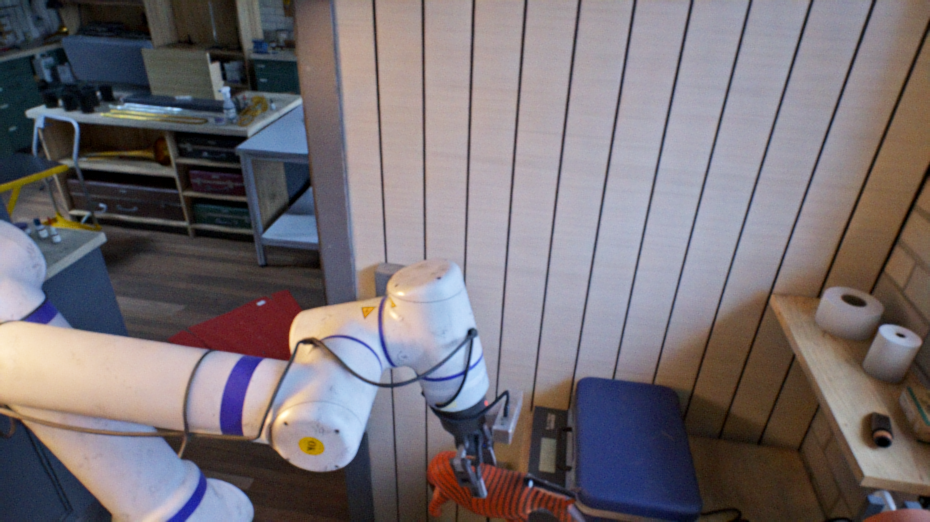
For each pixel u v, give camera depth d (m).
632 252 1.298
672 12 1.047
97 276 2.482
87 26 6.283
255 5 6.120
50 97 3.937
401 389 1.634
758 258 1.253
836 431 0.930
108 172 4.371
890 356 0.994
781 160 1.143
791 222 1.201
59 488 1.950
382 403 1.675
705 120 1.130
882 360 1.006
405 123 1.241
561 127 1.186
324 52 1.178
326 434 0.640
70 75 5.980
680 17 1.049
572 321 1.418
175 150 3.943
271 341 3.230
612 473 1.190
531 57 1.129
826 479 1.346
